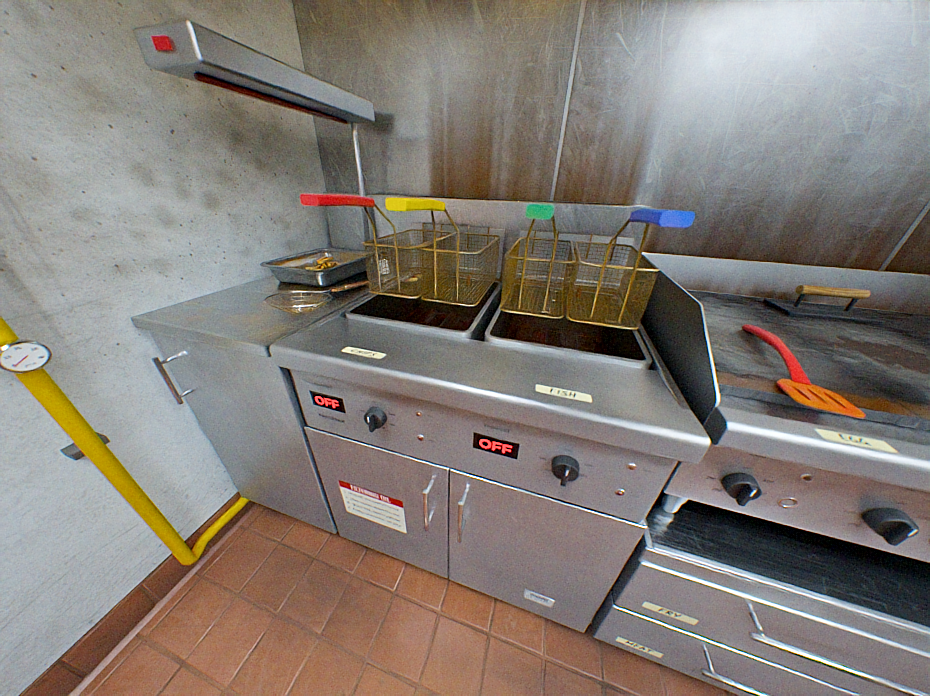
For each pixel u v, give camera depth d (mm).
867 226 830
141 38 544
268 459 870
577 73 867
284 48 1005
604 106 882
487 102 965
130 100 680
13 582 633
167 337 730
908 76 695
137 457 804
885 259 849
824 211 842
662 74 815
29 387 572
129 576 832
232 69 582
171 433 873
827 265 893
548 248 934
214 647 832
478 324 749
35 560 658
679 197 927
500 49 895
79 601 740
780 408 479
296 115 1090
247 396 743
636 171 929
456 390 495
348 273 1016
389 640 855
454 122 1019
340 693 764
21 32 536
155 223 759
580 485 535
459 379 510
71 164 614
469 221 995
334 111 872
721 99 803
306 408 690
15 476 612
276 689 767
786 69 746
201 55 531
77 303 654
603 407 455
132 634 848
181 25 511
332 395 637
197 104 801
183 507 940
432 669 806
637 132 886
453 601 939
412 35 944
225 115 869
